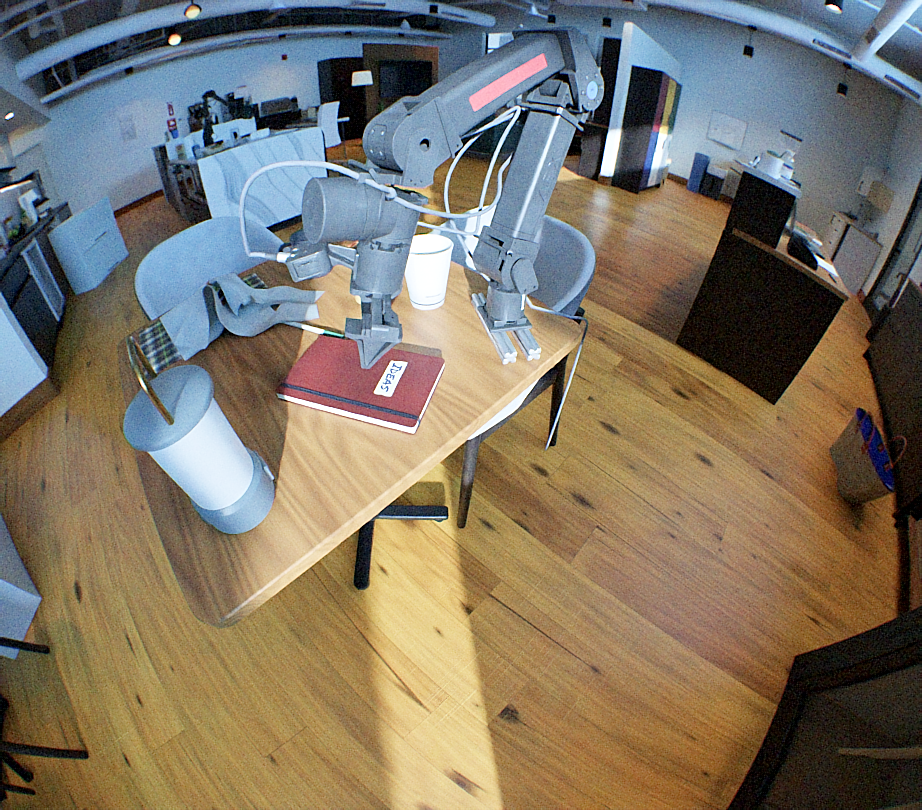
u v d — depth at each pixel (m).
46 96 1.784
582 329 1.870
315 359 0.512
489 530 1.124
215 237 0.975
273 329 0.588
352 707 0.739
